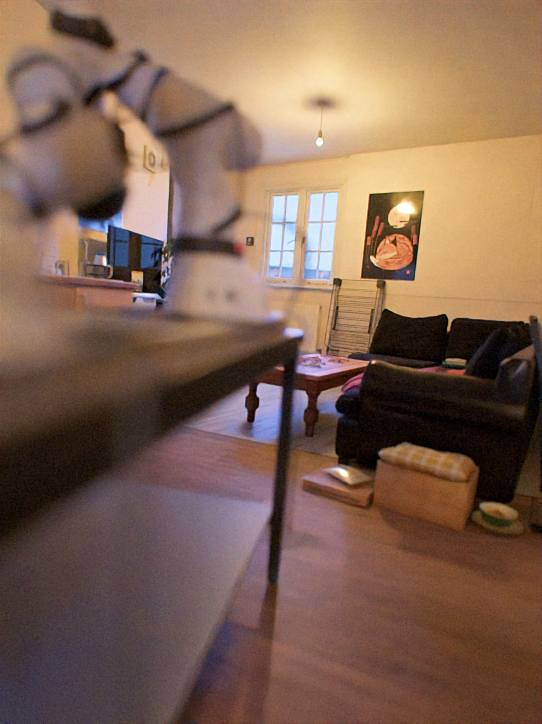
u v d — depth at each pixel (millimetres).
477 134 4215
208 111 738
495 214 4338
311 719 940
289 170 5591
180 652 800
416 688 1038
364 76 3324
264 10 2646
